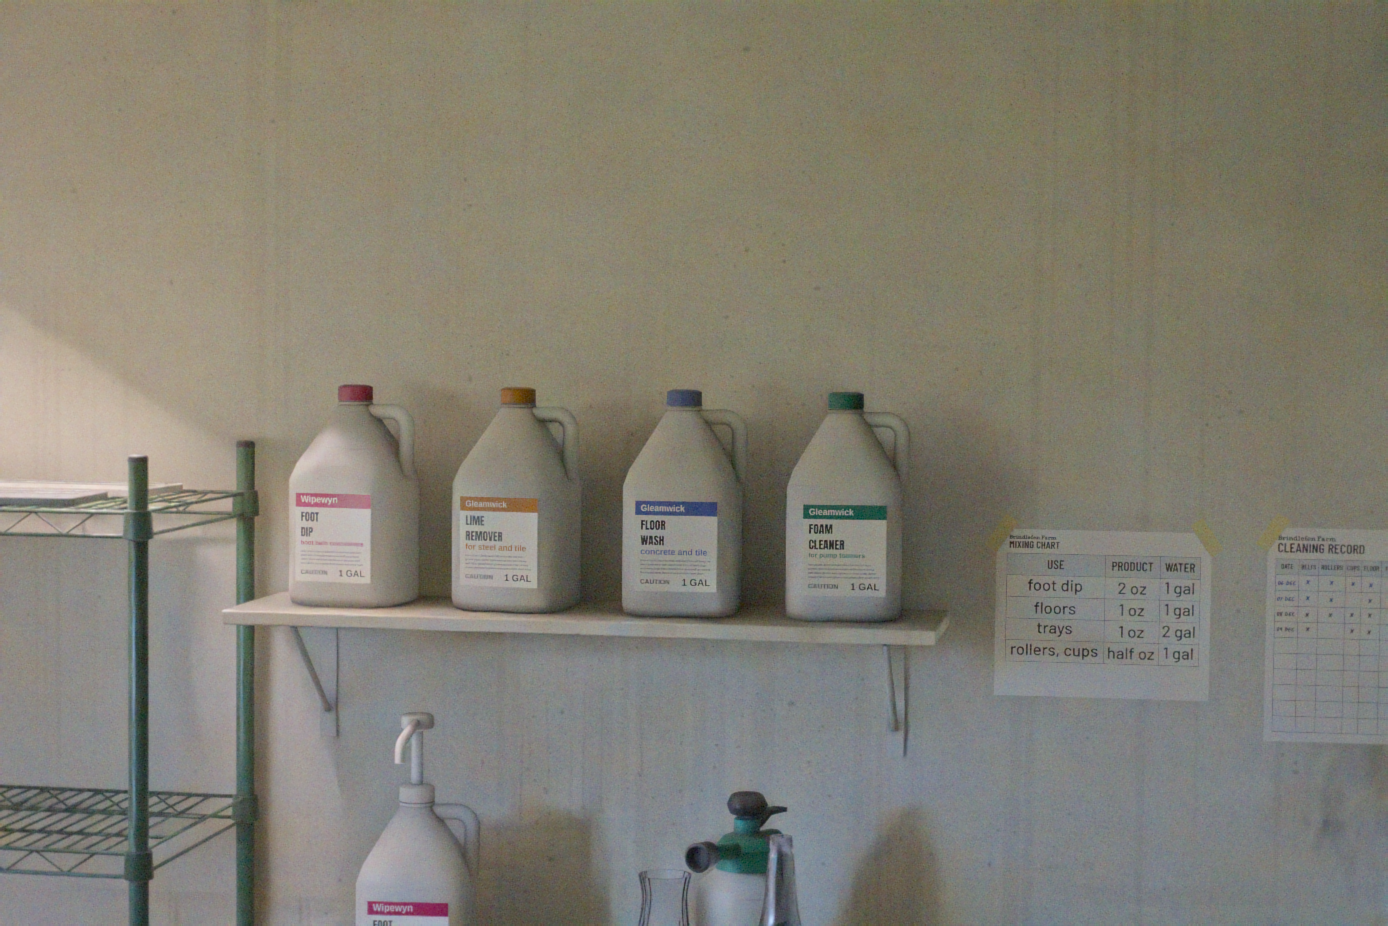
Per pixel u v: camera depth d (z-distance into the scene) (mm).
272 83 3770
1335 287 3562
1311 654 3589
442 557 3767
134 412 3825
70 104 3817
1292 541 3586
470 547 3565
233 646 3820
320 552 3594
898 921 3695
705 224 3687
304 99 3764
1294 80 3557
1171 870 3634
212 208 3793
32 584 3862
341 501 3583
